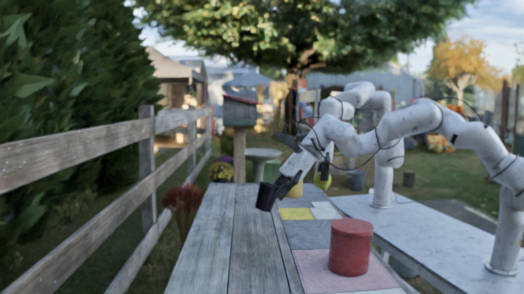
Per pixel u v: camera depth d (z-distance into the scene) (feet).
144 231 8.660
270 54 38.167
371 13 30.287
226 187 5.909
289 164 3.471
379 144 3.309
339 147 3.325
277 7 30.827
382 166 5.375
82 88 9.272
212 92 71.909
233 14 30.385
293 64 40.301
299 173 3.333
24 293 2.854
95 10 12.888
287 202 5.045
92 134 4.775
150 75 15.930
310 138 3.390
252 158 11.491
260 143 33.115
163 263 7.721
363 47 30.922
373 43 33.218
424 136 32.291
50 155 3.579
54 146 3.672
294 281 2.705
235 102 8.129
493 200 12.832
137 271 6.814
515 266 2.844
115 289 5.469
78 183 11.444
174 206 6.595
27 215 5.758
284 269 3.014
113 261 7.642
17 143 2.925
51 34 7.273
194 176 15.730
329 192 14.821
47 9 6.980
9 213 5.493
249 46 34.656
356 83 4.934
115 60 13.440
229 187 5.914
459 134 2.760
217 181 14.589
